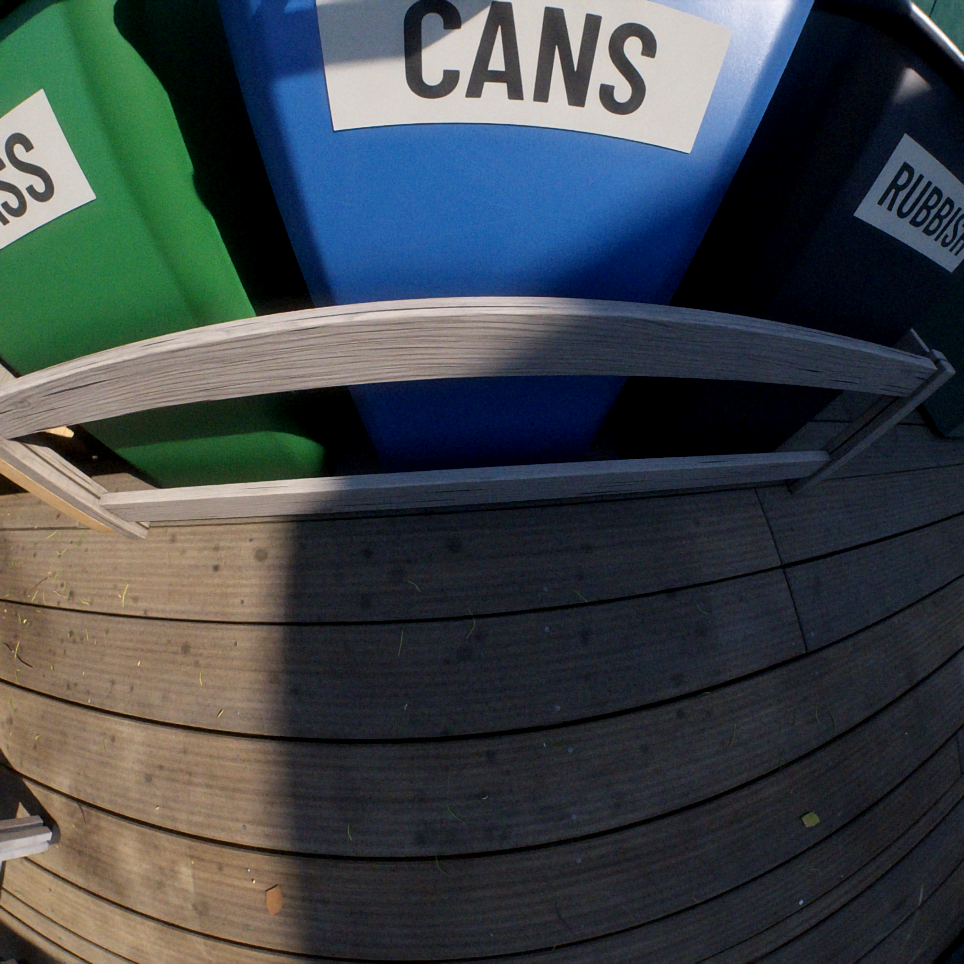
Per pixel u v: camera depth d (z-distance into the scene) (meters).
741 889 0.280
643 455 0.528
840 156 0.148
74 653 0.349
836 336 0.265
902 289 0.235
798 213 0.197
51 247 0.132
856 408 0.713
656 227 0.211
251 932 0.224
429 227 0.204
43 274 0.144
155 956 0.163
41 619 0.357
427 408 0.369
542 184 0.184
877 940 0.183
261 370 0.235
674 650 0.441
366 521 0.499
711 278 0.306
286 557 0.464
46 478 0.274
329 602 0.443
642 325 0.241
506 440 0.438
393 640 0.429
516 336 0.243
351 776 0.346
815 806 0.327
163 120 0.116
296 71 0.109
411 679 0.409
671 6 0.092
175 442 0.351
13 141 0.067
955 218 0.154
